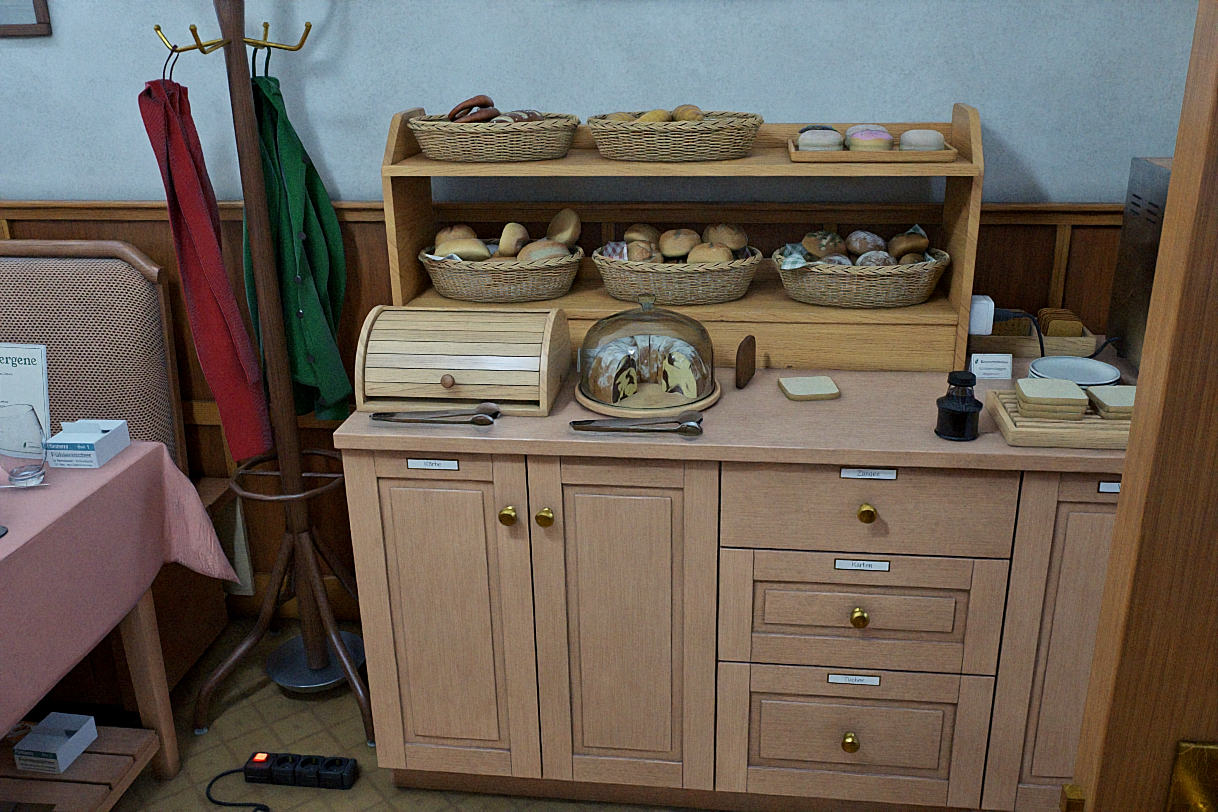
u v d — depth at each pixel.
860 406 1.948
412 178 2.245
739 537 1.867
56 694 2.404
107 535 1.923
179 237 2.183
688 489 1.847
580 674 2.017
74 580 1.830
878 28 2.200
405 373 1.951
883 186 2.308
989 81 2.209
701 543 1.880
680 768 2.055
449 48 2.320
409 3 2.297
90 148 2.500
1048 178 2.261
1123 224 2.128
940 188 2.295
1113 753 0.672
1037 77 2.195
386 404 1.964
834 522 1.835
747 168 1.972
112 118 2.468
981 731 1.944
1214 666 0.642
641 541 1.897
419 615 2.010
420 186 2.301
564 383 2.098
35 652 1.732
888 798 2.020
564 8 2.262
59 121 2.487
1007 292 2.349
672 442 1.804
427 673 2.054
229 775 2.284
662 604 1.937
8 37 2.432
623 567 1.920
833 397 1.983
